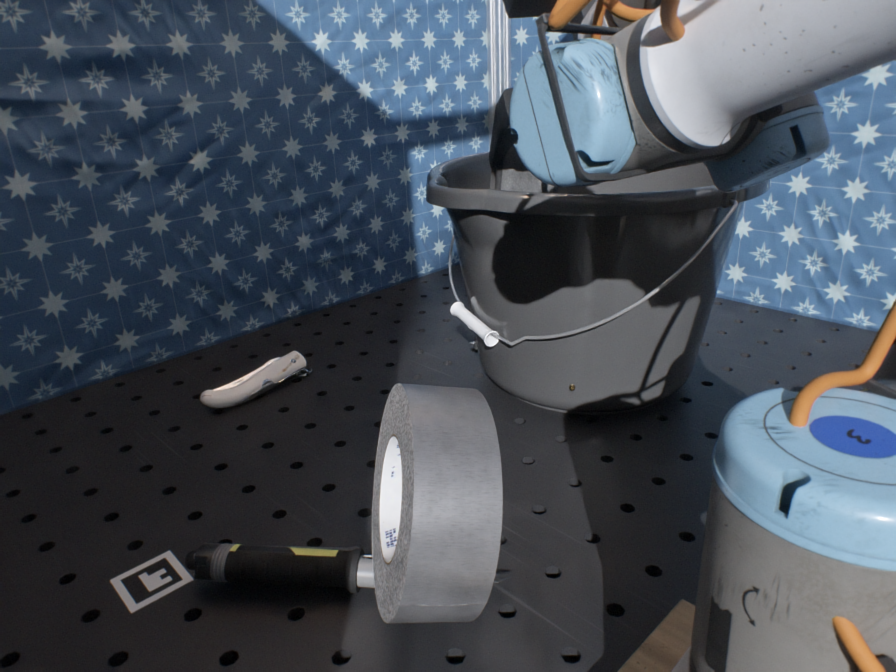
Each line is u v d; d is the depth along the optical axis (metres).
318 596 0.476
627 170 0.304
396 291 1.098
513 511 0.556
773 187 0.905
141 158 0.793
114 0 0.733
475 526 0.359
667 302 0.620
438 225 1.166
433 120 1.100
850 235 0.854
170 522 0.561
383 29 0.988
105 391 0.798
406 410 0.394
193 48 0.804
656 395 0.681
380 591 0.424
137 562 0.517
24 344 0.752
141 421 0.725
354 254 1.051
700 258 0.611
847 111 0.817
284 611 0.464
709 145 0.278
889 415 0.248
